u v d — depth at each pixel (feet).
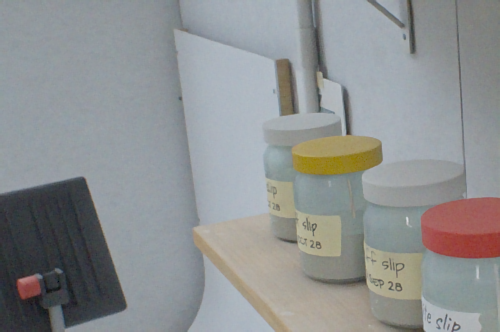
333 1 3.502
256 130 4.421
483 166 2.700
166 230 5.992
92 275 3.707
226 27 4.876
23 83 5.454
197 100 5.390
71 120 5.609
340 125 2.935
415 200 2.170
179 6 5.770
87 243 3.722
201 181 5.662
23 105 5.478
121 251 5.897
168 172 5.921
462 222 1.879
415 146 3.083
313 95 3.731
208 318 5.875
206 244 3.015
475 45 2.622
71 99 5.585
